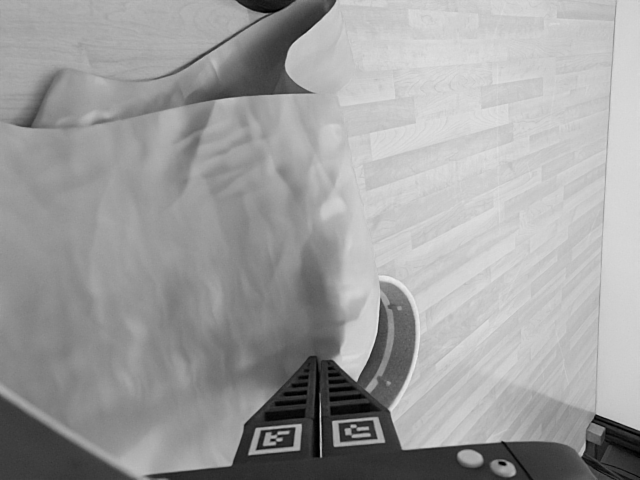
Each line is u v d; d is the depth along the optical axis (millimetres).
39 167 178
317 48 252
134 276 191
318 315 203
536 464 96
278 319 209
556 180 628
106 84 196
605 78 717
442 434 484
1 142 174
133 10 215
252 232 199
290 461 104
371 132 344
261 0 245
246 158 191
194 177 193
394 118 362
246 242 200
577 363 807
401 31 354
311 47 248
